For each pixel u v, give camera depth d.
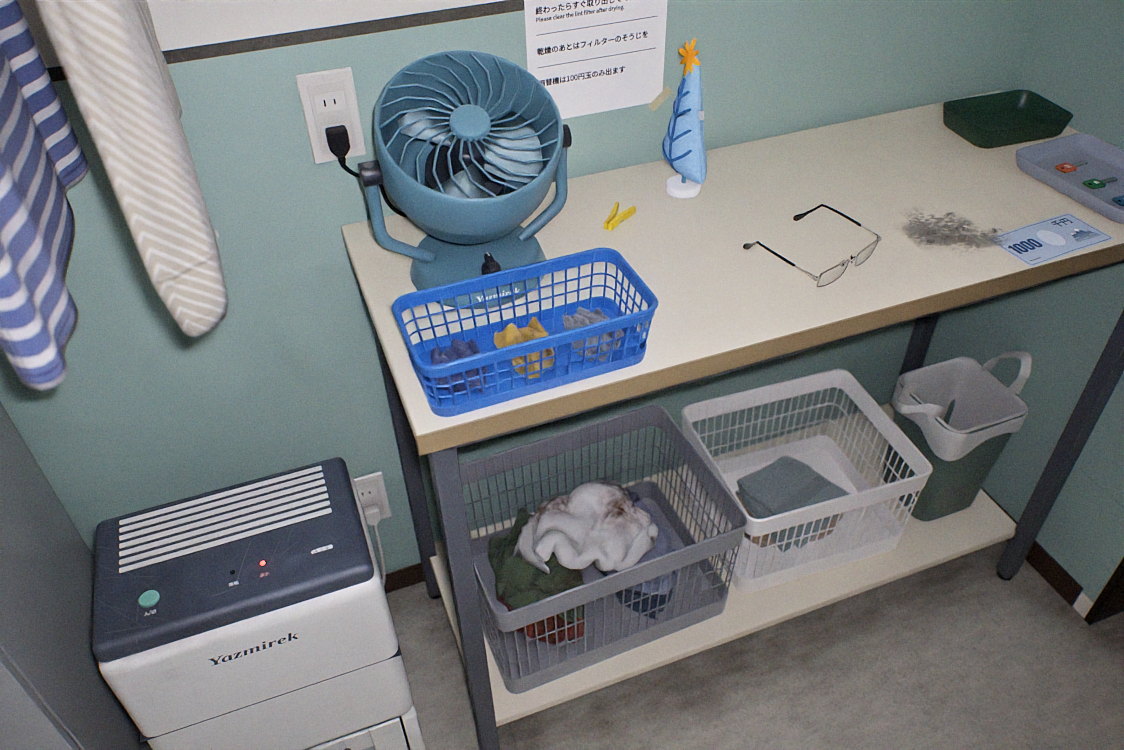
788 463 1.755
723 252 1.163
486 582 1.642
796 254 1.155
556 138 0.991
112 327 1.224
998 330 1.731
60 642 1.201
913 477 1.524
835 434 1.918
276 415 1.420
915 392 1.692
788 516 1.479
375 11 1.091
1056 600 1.742
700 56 1.294
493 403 0.944
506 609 1.596
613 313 1.062
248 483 1.221
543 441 1.577
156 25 1.014
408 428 1.466
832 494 1.693
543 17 1.171
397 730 1.365
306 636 1.137
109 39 0.560
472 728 1.570
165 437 1.369
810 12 1.315
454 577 1.123
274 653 1.135
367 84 1.144
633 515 1.518
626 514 1.508
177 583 1.096
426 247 1.125
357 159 1.202
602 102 1.280
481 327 1.027
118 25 0.561
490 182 1.061
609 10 1.198
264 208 1.197
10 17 0.848
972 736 1.536
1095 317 1.511
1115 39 1.349
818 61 1.375
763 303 1.075
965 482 1.666
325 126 1.138
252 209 1.192
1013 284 1.121
